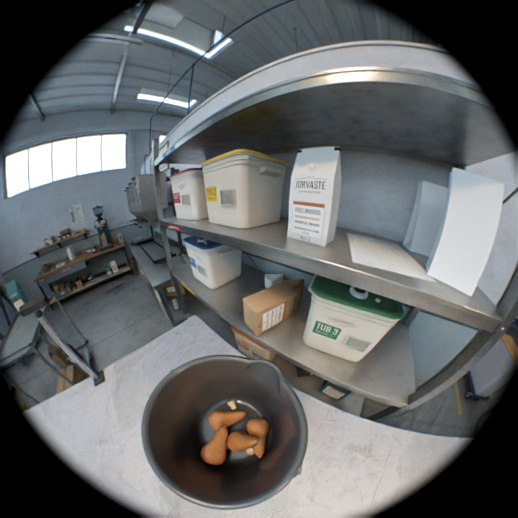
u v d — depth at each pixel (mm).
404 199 394
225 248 764
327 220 315
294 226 381
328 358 417
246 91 585
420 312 440
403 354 350
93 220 1885
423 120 121
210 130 393
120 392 286
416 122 141
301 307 673
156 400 193
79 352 726
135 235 2774
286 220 680
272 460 145
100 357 894
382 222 486
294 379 684
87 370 251
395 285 191
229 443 209
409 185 361
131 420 213
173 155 603
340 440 208
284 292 568
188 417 255
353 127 291
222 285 838
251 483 83
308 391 605
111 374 334
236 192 441
